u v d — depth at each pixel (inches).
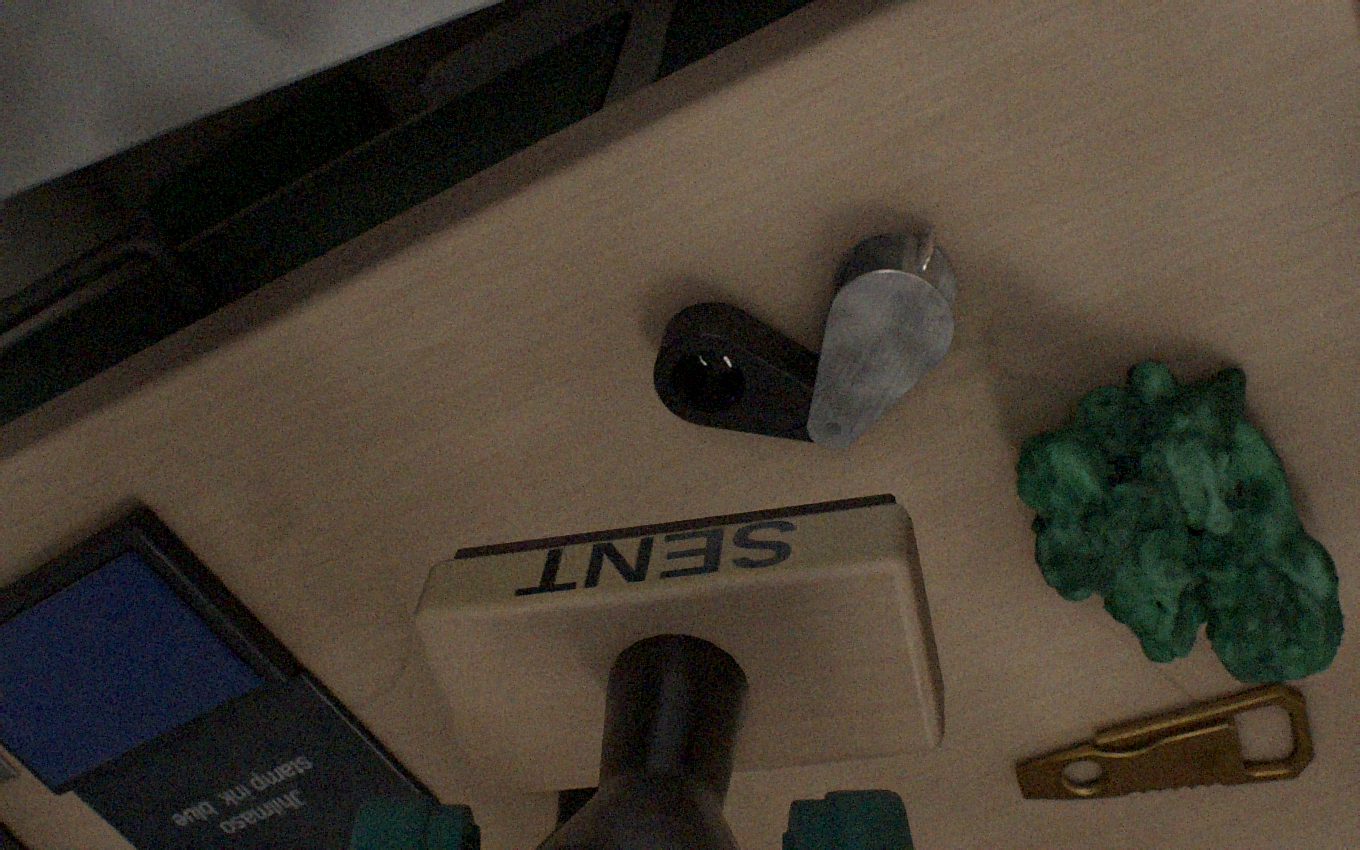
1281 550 19.14
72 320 28.40
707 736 7.95
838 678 8.40
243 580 22.52
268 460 21.46
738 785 23.50
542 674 8.55
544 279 19.74
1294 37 17.37
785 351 19.45
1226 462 19.20
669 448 20.76
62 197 40.99
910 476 20.62
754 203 18.99
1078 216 18.67
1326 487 20.11
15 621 22.61
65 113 18.37
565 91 23.77
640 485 21.08
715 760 7.91
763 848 24.08
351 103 40.16
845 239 19.10
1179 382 19.59
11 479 22.07
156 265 24.84
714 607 8.27
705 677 8.19
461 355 20.38
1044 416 20.01
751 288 19.53
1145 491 17.98
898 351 18.80
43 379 26.83
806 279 19.41
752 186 18.88
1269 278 18.80
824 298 19.51
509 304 19.96
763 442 20.58
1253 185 18.26
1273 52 17.47
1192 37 17.49
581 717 8.66
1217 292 18.96
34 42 17.96
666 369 19.36
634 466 20.94
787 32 18.65
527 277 19.75
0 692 23.32
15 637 22.74
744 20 22.23
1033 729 22.47
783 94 18.30
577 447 20.88
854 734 8.55
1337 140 17.89
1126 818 23.14
